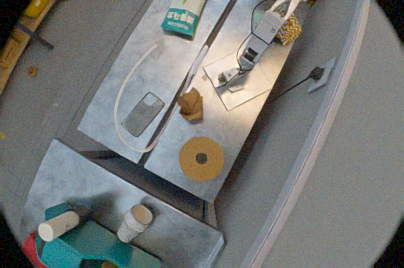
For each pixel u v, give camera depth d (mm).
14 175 1421
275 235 330
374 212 176
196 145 598
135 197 616
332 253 201
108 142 673
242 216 554
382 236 150
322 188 285
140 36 705
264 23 468
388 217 155
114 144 672
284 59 693
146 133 674
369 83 285
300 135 460
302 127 471
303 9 711
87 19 1527
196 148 598
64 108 1461
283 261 277
